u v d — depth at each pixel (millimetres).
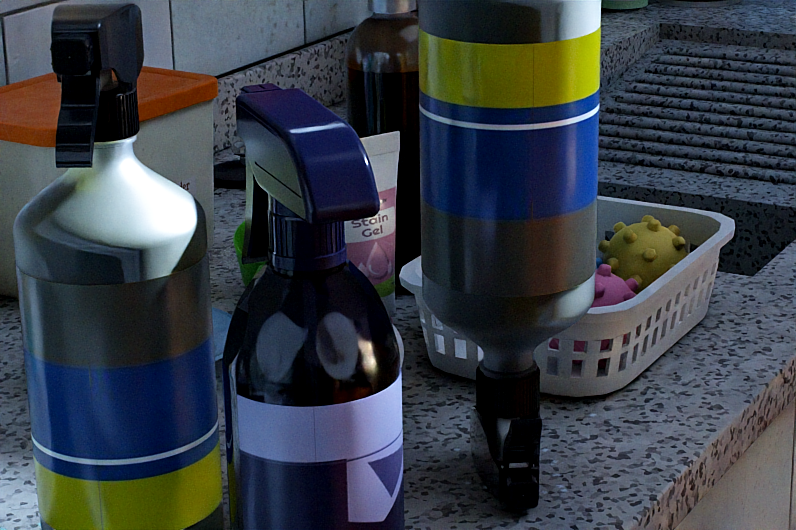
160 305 798
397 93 1162
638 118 1849
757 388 1049
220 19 1552
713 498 1062
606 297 1048
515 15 822
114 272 786
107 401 804
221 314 1119
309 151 691
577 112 850
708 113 1859
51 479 830
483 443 926
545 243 862
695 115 1843
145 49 1467
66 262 786
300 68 1651
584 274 885
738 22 2039
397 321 1163
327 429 722
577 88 846
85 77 763
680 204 1706
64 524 832
